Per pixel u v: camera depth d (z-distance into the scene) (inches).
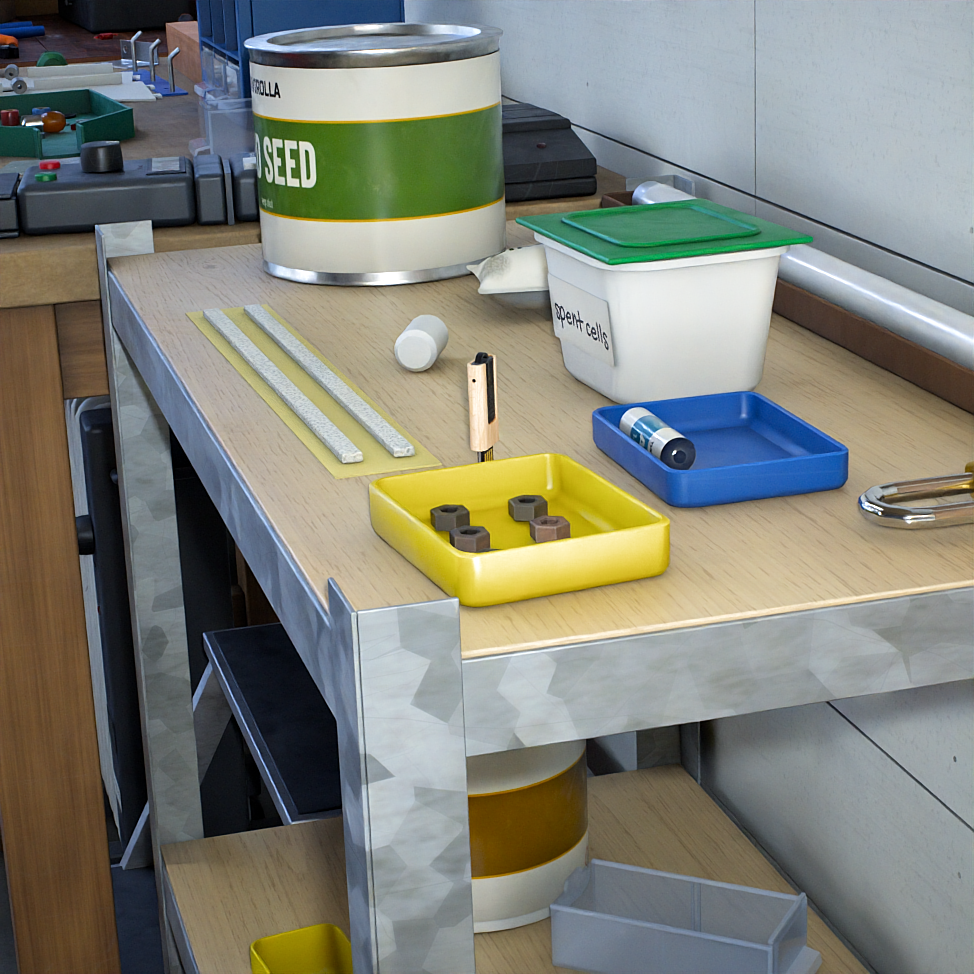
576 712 28.03
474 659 27.44
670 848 56.34
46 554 56.78
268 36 50.34
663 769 60.93
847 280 42.49
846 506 32.41
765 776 56.54
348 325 44.93
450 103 47.79
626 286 36.81
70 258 54.40
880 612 28.87
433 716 27.40
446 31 51.30
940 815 46.77
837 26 47.07
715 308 37.35
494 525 31.81
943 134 43.00
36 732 58.07
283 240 49.13
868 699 49.70
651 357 37.31
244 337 43.41
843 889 52.40
